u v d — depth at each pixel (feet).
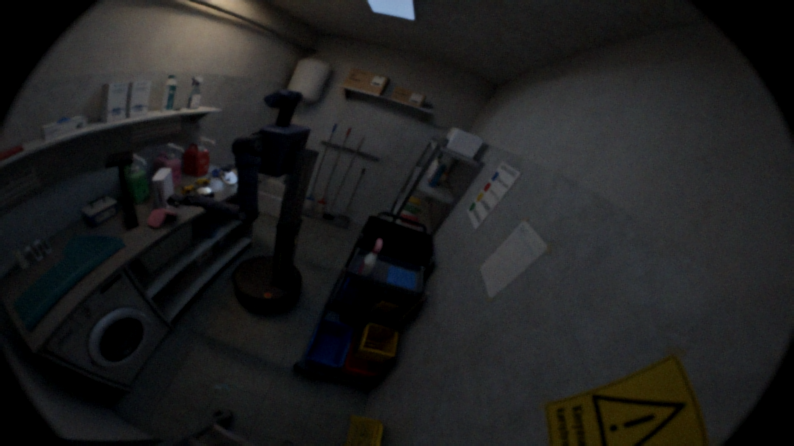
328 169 8.813
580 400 0.837
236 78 3.931
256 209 2.838
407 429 2.177
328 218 9.624
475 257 3.273
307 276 6.755
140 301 2.498
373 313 4.449
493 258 2.788
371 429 2.459
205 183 4.179
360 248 4.344
